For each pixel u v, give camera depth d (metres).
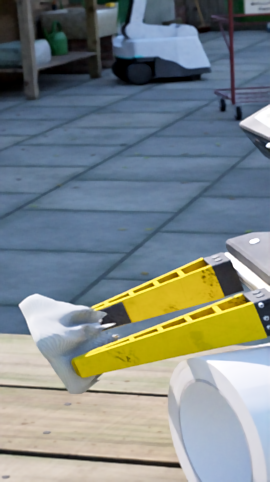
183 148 5.680
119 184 4.850
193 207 4.362
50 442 0.732
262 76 8.756
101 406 0.787
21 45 7.753
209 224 4.080
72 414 0.775
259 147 0.672
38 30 9.536
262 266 0.644
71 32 9.317
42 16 9.336
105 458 0.709
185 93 7.888
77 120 6.790
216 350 0.891
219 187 4.711
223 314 0.607
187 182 4.827
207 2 13.787
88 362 0.612
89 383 0.636
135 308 0.674
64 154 5.641
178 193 4.624
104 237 3.951
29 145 5.950
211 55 10.678
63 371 0.617
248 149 5.580
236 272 0.680
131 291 0.679
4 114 7.174
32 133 6.351
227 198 4.499
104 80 8.900
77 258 3.688
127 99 7.684
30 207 4.472
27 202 4.568
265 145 0.656
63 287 3.372
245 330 0.611
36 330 0.615
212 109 7.041
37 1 7.858
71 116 6.969
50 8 9.784
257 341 2.844
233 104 6.469
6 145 5.977
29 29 7.705
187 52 8.529
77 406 0.789
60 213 4.347
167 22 10.873
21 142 6.056
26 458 0.711
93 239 3.929
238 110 6.510
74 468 0.694
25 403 0.797
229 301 0.621
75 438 0.736
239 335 0.612
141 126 6.454
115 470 0.690
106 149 5.739
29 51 7.753
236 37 12.758
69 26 9.305
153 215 4.254
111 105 7.407
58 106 7.464
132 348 0.611
